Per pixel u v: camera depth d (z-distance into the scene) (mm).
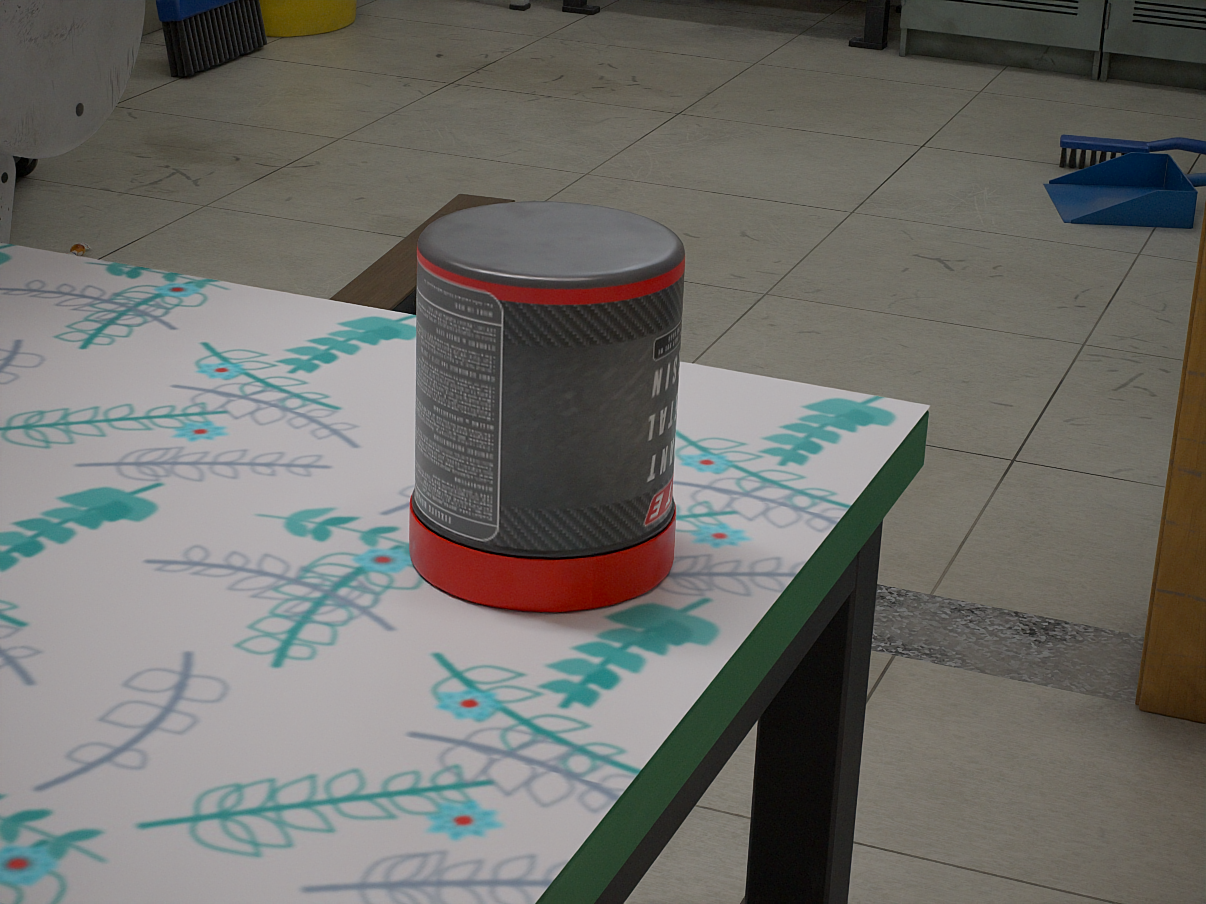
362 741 575
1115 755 2142
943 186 3870
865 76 4570
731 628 639
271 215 3579
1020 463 2778
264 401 780
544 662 617
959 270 3456
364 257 3406
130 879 515
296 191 3702
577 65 4563
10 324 840
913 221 3678
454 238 636
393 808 547
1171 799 2073
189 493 709
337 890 514
